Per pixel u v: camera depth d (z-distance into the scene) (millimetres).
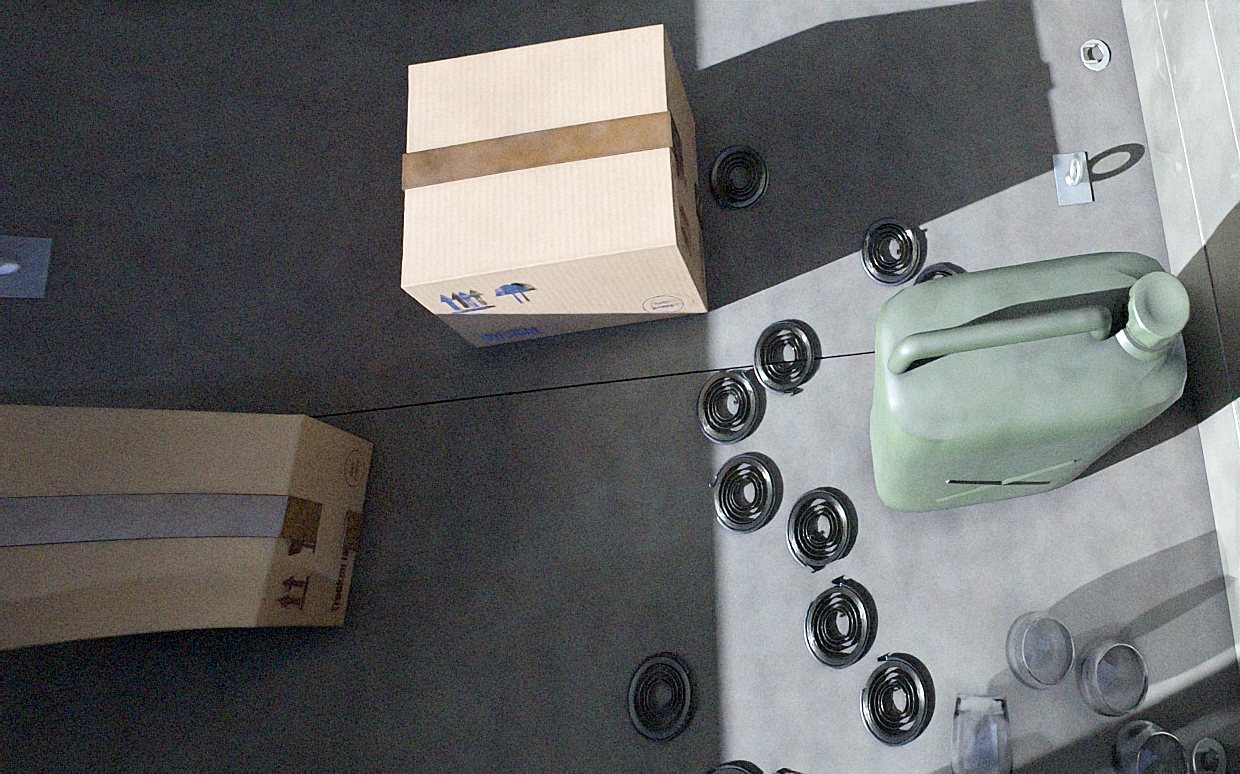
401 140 1311
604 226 1037
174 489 1020
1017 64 1345
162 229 1271
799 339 1235
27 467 1027
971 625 1140
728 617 1142
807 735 1107
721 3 1370
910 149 1309
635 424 1204
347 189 1291
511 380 1219
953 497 1068
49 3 1344
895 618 1142
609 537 1167
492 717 1110
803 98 1329
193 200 1283
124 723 1115
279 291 1251
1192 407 1213
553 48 1096
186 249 1265
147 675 1127
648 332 1237
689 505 1177
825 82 1336
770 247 1270
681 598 1147
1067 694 1120
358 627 1136
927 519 1173
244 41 1347
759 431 1202
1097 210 1285
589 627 1138
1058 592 1151
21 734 1117
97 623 987
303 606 1054
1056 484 1117
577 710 1113
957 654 1131
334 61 1344
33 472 1026
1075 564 1160
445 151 1059
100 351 1227
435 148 1060
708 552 1162
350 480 1140
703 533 1168
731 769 1091
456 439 1199
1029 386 780
